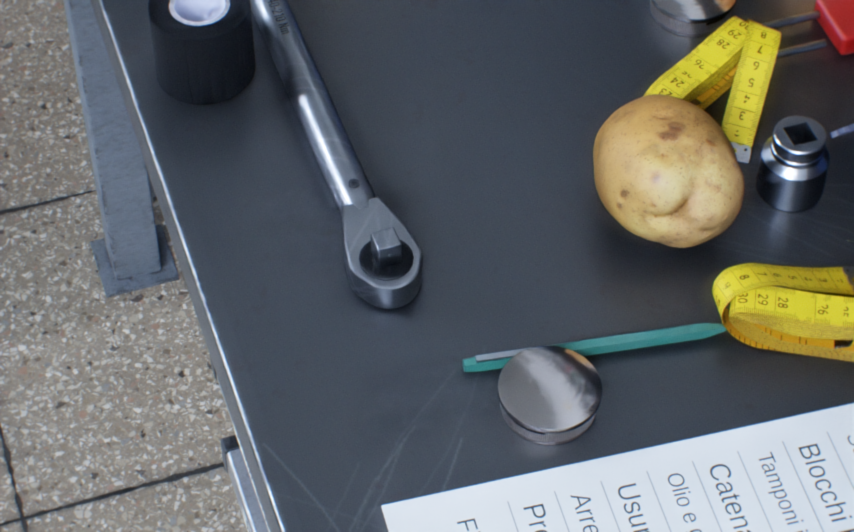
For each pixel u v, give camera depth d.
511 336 1.032
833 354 1.022
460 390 1.010
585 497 0.969
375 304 1.038
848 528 0.960
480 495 0.970
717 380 1.016
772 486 0.975
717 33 1.133
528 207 1.088
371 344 1.028
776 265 1.039
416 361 1.022
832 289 1.041
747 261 1.066
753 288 1.014
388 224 1.053
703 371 1.020
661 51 1.165
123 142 2.028
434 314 1.041
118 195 2.082
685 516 0.963
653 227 1.035
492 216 1.084
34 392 2.092
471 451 0.987
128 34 1.169
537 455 0.986
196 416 2.075
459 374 1.017
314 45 1.165
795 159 1.062
